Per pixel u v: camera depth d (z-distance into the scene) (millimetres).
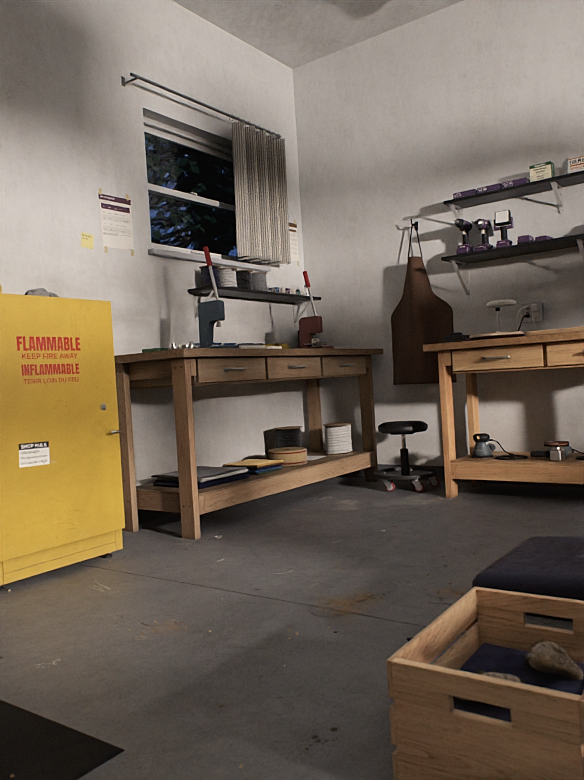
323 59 4891
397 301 4636
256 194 4390
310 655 1812
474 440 3958
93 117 3579
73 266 3440
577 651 1425
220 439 4265
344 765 1297
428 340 4430
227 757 1349
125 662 1842
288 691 1613
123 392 3482
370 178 4713
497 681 1087
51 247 3343
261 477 3676
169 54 4042
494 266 4235
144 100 3869
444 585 2331
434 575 2450
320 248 4981
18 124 3229
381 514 3558
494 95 4188
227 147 4569
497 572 1708
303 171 5037
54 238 3358
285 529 3338
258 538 3182
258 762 1325
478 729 1102
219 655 1849
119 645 1966
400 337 4563
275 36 4564
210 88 4319
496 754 1087
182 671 1761
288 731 1432
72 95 3480
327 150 4907
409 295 4424
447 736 1132
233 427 4368
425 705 1152
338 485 4581
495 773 1090
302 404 4991
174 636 2009
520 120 4103
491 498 3820
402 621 2019
